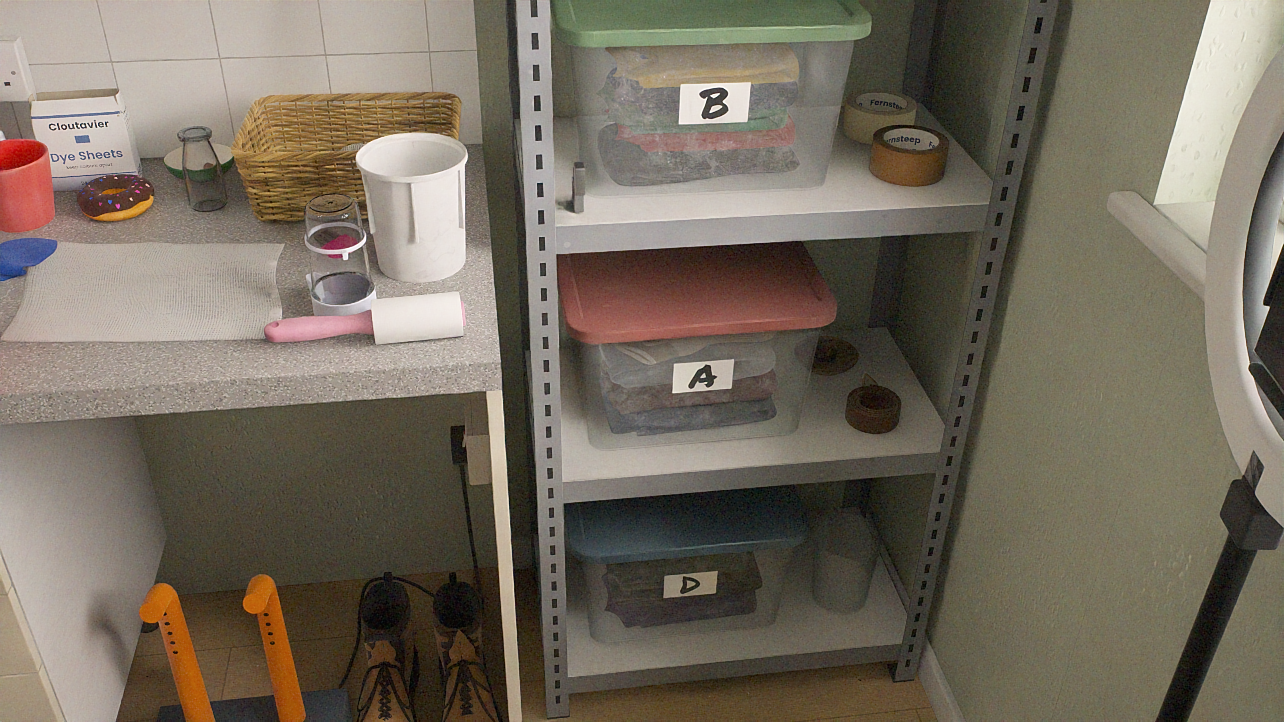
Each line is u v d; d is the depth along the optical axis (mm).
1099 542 1480
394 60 1749
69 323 1379
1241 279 715
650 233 1539
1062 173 1511
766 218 1551
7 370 1304
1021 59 1476
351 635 2185
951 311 1900
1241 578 717
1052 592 1616
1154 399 1336
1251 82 1245
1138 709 1414
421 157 1509
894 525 2244
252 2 1674
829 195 1599
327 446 2123
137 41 1680
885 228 1586
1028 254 1620
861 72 1874
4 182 1516
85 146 1650
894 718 2047
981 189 1623
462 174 1446
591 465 1781
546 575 1844
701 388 1760
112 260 1505
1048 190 1551
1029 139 1594
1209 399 1234
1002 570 1773
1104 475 1457
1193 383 1260
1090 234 1452
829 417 1893
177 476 2112
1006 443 1729
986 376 1783
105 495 1853
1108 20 1378
